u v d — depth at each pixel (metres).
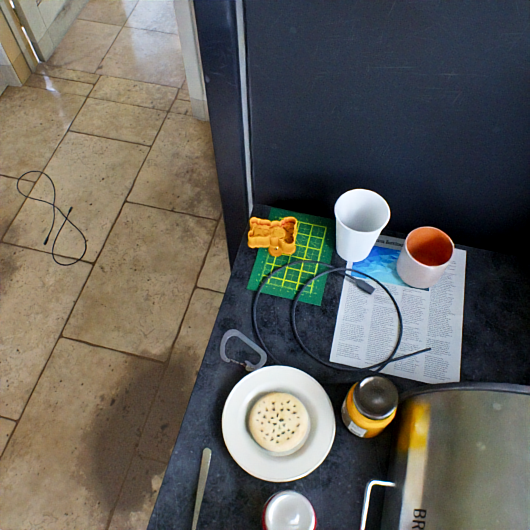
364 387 0.707
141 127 2.352
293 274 0.914
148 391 1.744
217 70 0.797
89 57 2.597
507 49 0.650
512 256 0.928
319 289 0.898
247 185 1.040
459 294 0.891
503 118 0.737
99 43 2.649
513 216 0.903
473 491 0.597
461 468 0.619
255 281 0.908
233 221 1.147
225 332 0.864
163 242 2.040
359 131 0.828
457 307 0.879
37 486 1.601
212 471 0.755
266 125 0.870
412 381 0.817
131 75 2.525
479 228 0.953
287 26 0.702
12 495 1.589
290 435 0.755
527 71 0.668
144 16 2.754
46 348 1.827
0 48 2.316
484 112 0.737
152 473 1.615
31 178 2.213
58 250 2.030
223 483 0.747
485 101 0.721
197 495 0.731
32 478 1.613
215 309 1.892
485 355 0.836
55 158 2.268
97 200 2.149
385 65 0.714
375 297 0.891
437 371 0.824
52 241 2.052
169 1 2.816
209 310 1.890
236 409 0.783
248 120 0.868
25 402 1.732
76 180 2.204
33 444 1.664
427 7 0.631
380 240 0.949
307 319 0.873
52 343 1.836
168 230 2.068
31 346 1.831
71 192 2.173
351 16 0.666
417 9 0.636
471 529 0.578
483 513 0.580
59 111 2.411
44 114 2.403
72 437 1.673
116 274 1.972
